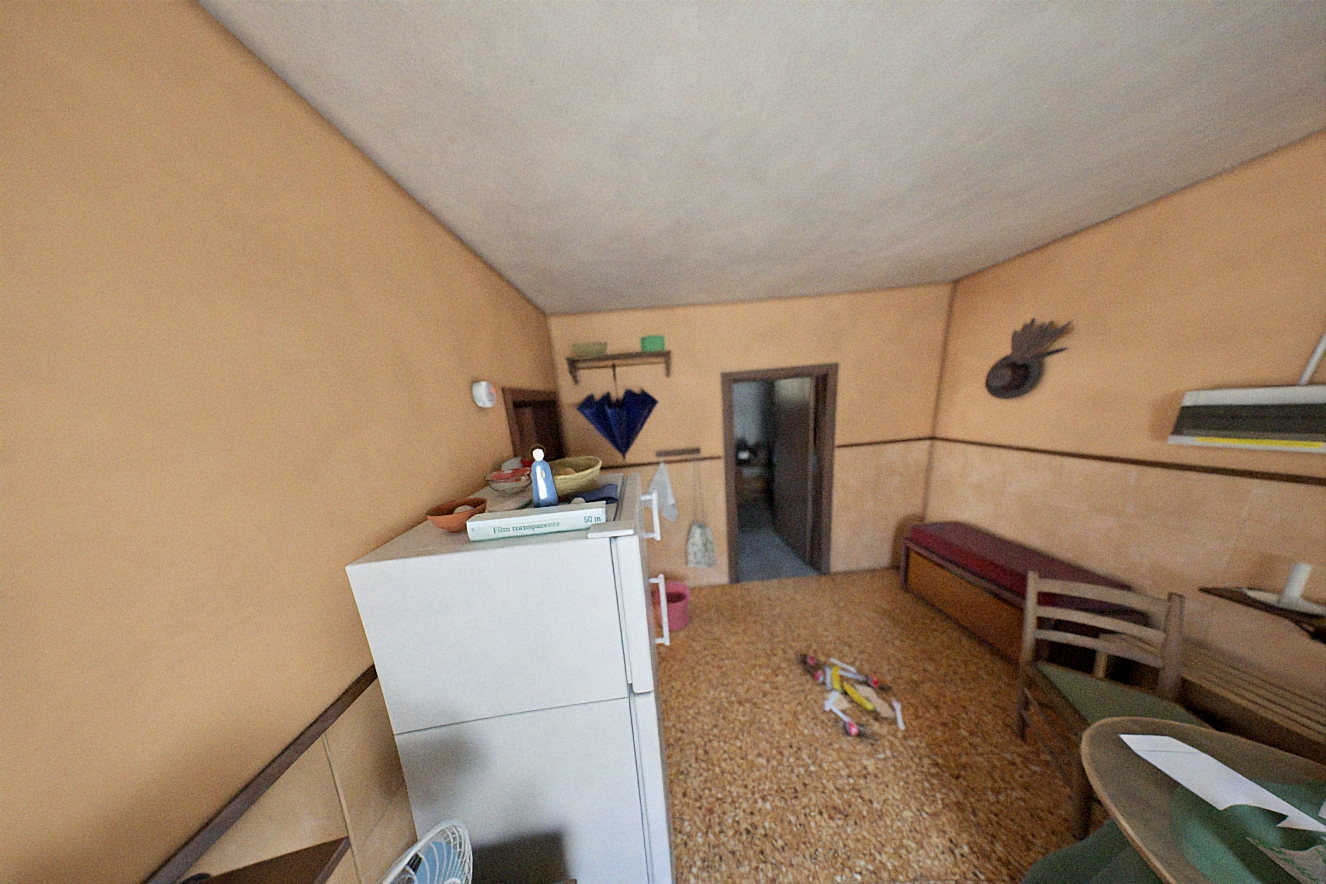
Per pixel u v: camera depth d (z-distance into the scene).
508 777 0.763
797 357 2.541
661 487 2.698
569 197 1.063
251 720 0.540
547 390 2.219
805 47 0.692
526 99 0.739
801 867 1.259
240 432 0.544
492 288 1.508
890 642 2.190
